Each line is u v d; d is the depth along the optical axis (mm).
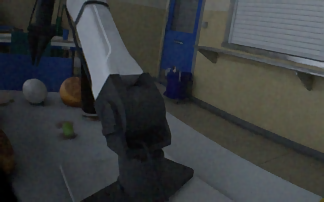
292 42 2655
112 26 319
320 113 2303
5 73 478
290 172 1946
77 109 519
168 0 4234
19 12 2240
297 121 2461
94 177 278
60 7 2812
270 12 2863
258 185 400
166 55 4171
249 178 420
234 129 2782
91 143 390
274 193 380
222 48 3214
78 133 406
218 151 511
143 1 3921
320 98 2312
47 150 298
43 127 362
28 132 315
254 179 419
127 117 245
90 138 407
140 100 270
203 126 2687
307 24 2543
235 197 352
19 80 524
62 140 353
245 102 2920
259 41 2947
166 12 4232
